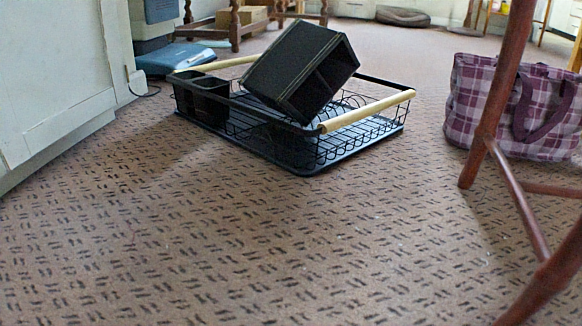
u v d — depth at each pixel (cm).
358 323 38.8
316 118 90.3
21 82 51.5
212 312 39.6
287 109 74.2
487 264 46.9
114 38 71.7
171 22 125.6
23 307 36.6
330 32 72.1
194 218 55.0
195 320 38.4
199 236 51.4
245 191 62.0
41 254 45.3
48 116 59.6
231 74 124.8
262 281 44.4
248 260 47.6
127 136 79.6
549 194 41.9
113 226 52.2
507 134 72.5
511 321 32.6
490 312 39.3
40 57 54.2
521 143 73.0
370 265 47.3
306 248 50.1
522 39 45.6
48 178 62.9
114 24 70.3
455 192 63.4
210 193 61.1
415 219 56.3
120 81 77.7
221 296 41.9
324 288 43.6
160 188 61.8
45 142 59.2
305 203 59.5
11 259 43.6
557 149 71.4
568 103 61.3
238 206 58.2
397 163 72.2
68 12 57.3
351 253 49.3
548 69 73.3
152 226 52.8
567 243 25.9
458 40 227.8
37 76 54.7
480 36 253.5
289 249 49.8
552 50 251.3
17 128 52.0
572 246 25.2
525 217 36.6
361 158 73.6
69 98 64.1
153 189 61.5
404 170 69.9
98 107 72.3
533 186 42.1
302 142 78.2
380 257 48.7
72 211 54.7
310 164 70.0
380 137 81.2
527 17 43.4
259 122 87.0
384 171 69.3
